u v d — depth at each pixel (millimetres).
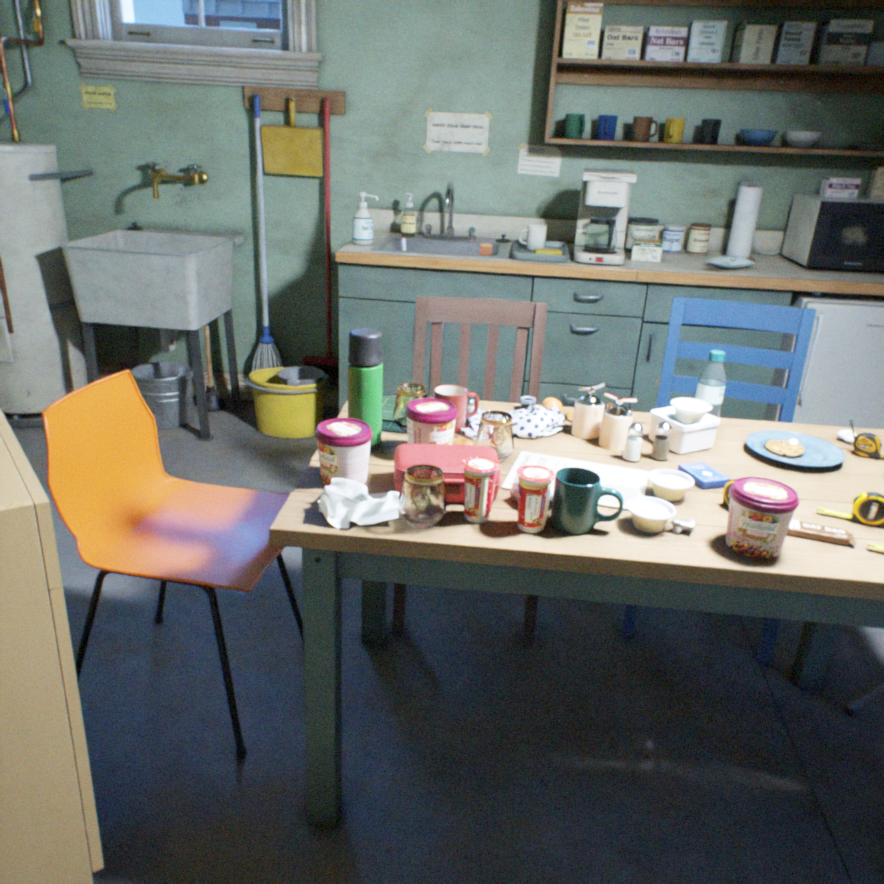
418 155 3677
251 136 3728
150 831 1721
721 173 3567
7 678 1272
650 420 2039
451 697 2145
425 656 2301
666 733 2060
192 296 3419
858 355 3111
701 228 3491
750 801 1871
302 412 3713
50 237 3596
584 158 3604
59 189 3636
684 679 2262
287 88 3612
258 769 1888
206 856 1670
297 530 1429
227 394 4212
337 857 1679
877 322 3057
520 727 2053
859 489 1703
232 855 1675
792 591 1382
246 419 3962
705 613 2570
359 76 3579
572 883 1649
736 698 2199
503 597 2600
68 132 3816
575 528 1450
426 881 1637
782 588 1381
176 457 3503
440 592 2610
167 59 3620
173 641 2316
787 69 3172
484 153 3639
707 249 3674
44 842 1414
